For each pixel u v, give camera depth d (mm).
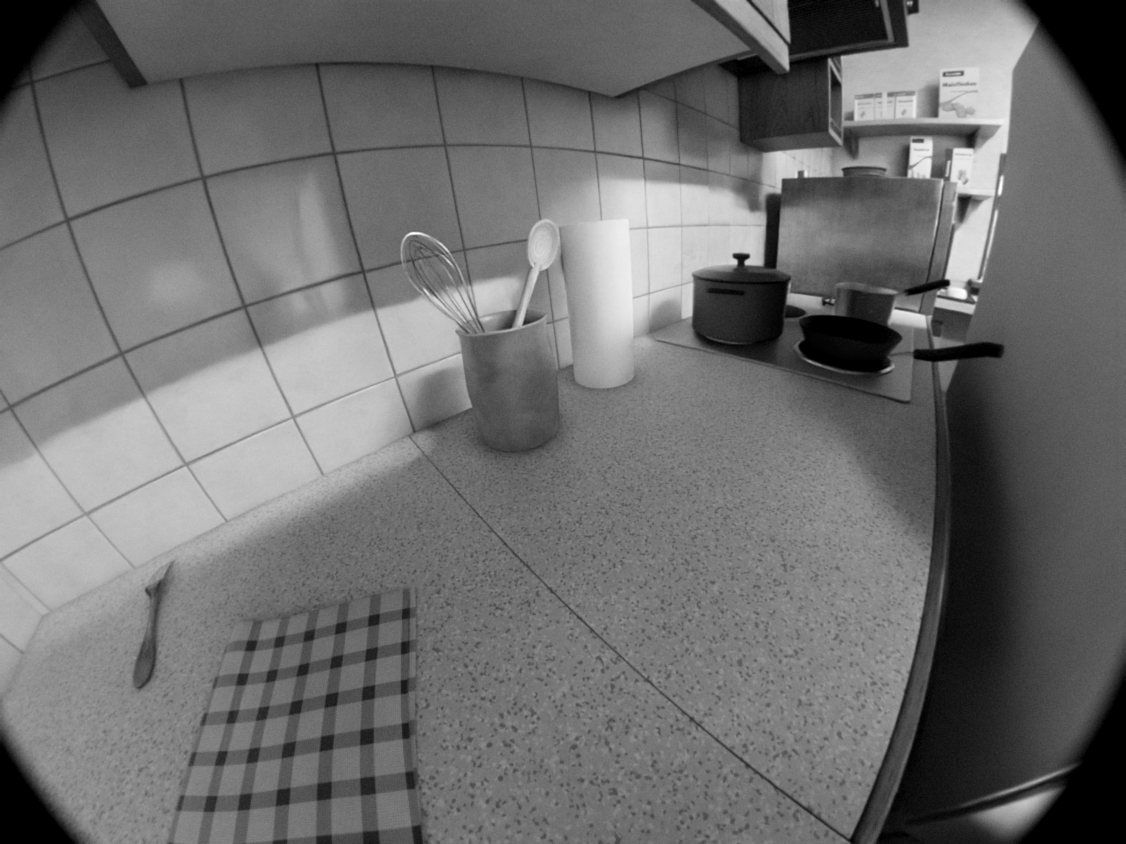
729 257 986
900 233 764
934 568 193
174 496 319
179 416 305
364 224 379
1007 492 250
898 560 210
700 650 196
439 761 154
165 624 226
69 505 231
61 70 112
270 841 103
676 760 143
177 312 276
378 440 487
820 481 307
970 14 630
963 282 1272
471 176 440
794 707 151
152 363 272
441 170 412
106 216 198
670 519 303
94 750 114
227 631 227
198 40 158
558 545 296
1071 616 101
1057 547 140
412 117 360
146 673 179
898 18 325
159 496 306
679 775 136
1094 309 142
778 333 633
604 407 507
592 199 587
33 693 129
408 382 490
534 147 483
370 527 340
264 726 161
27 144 119
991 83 740
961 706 167
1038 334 249
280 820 114
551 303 612
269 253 322
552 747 159
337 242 367
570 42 329
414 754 156
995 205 992
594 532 303
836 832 91
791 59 587
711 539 275
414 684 196
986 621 197
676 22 283
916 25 848
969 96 800
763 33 260
